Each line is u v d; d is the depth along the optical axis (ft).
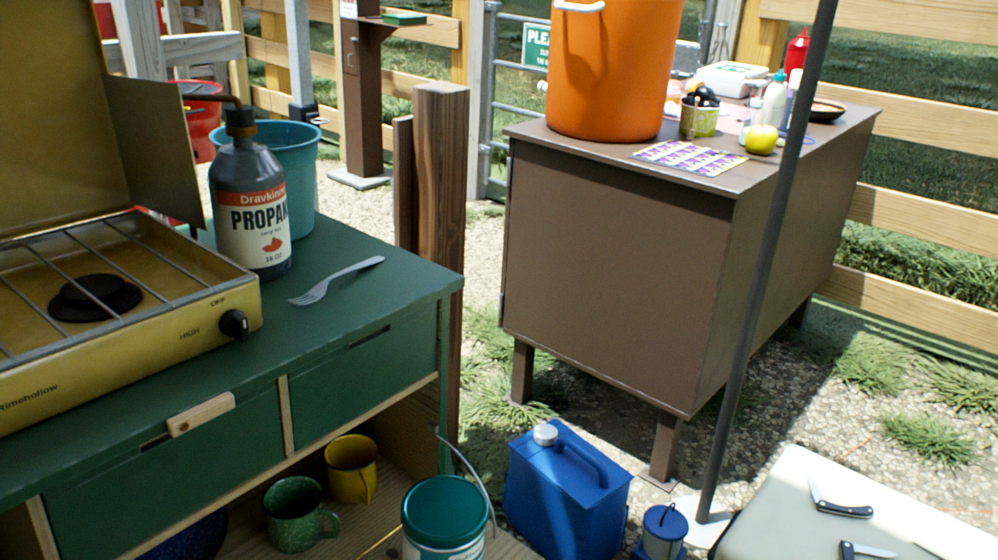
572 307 6.270
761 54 8.641
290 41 4.220
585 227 5.898
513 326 6.838
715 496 6.240
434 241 5.195
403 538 3.238
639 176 5.411
